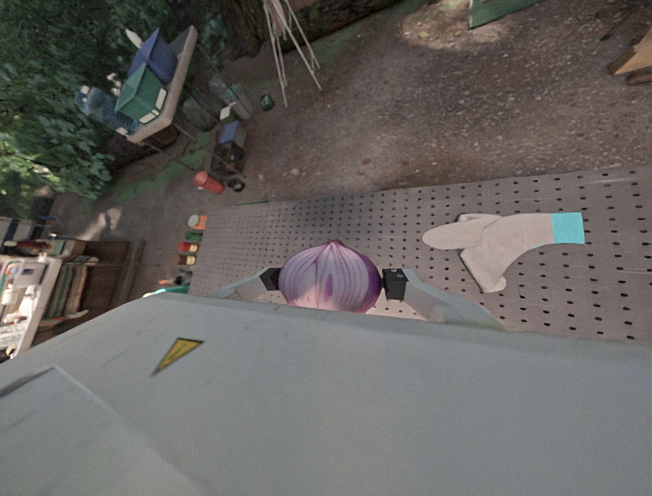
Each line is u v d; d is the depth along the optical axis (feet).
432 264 0.915
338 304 0.262
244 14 6.190
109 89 9.862
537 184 0.807
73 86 7.687
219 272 1.602
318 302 0.305
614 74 2.508
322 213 1.267
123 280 7.153
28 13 7.309
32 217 17.526
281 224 1.410
